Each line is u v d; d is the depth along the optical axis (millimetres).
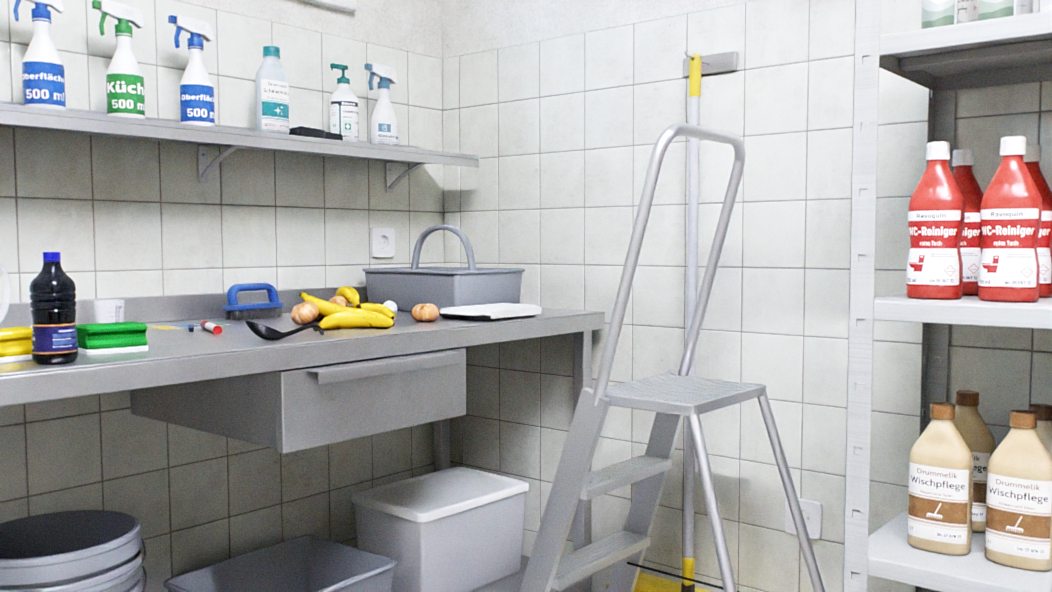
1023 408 1768
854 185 1495
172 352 1472
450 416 1922
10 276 1815
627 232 2331
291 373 1605
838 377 1999
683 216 2225
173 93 2066
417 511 2152
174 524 2110
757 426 2129
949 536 1515
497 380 2645
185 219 2101
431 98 2692
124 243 1992
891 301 1473
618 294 1718
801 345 2049
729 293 2157
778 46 2047
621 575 2185
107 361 1361
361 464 2540
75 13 1892
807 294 2034
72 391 1306
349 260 2478
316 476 2421
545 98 2478
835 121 1973
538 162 2505
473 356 2702
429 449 2744
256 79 2091
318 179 2387
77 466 1933
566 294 2467
